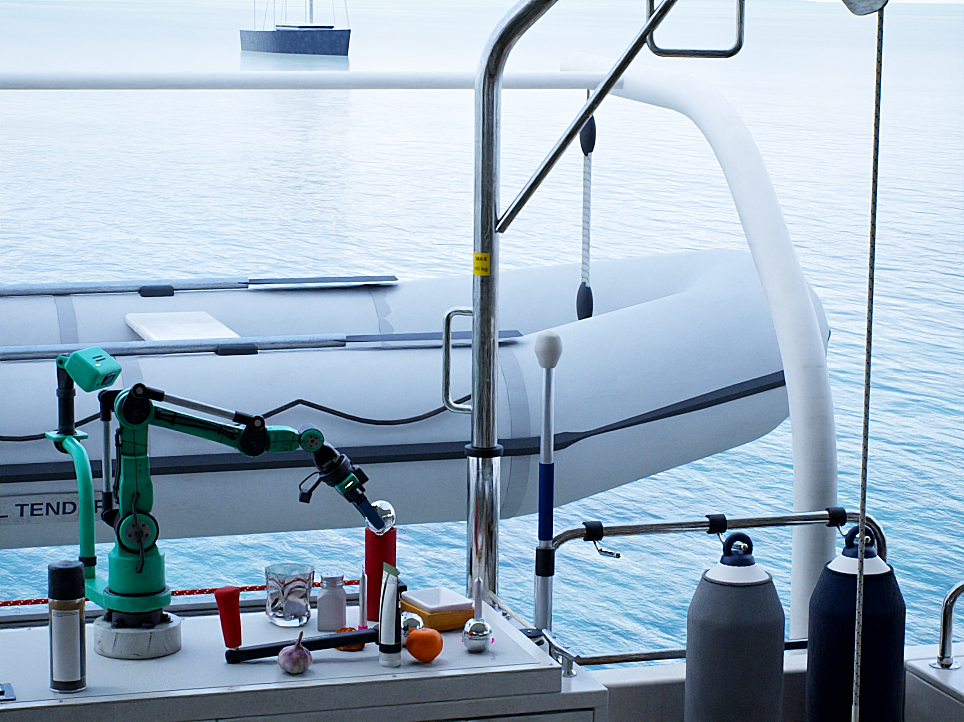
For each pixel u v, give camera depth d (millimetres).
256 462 5059
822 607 4438
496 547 4279
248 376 5137
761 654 4343
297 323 6277
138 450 3867
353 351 5288
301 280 6379
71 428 4147
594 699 3856
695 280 6092
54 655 3649
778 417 5787
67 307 6154
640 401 5428
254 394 5106
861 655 4410
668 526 4455
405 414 5177
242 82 5351
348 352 5274
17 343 6055
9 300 6158
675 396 5495
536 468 5279
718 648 4342
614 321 5560
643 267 6311
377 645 3941
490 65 4138
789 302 4806
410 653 3833
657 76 5439
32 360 5132
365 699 3744
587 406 5330
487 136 4159
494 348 4223
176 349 5201
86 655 3863
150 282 6276
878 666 4418
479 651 3902
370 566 4077
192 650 3899
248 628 4038
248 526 5181
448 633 4020
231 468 5052
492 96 4150
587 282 6039
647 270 6284
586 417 5326
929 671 4622
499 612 4304
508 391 5260
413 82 5468
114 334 6132
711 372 5569
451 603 4090
